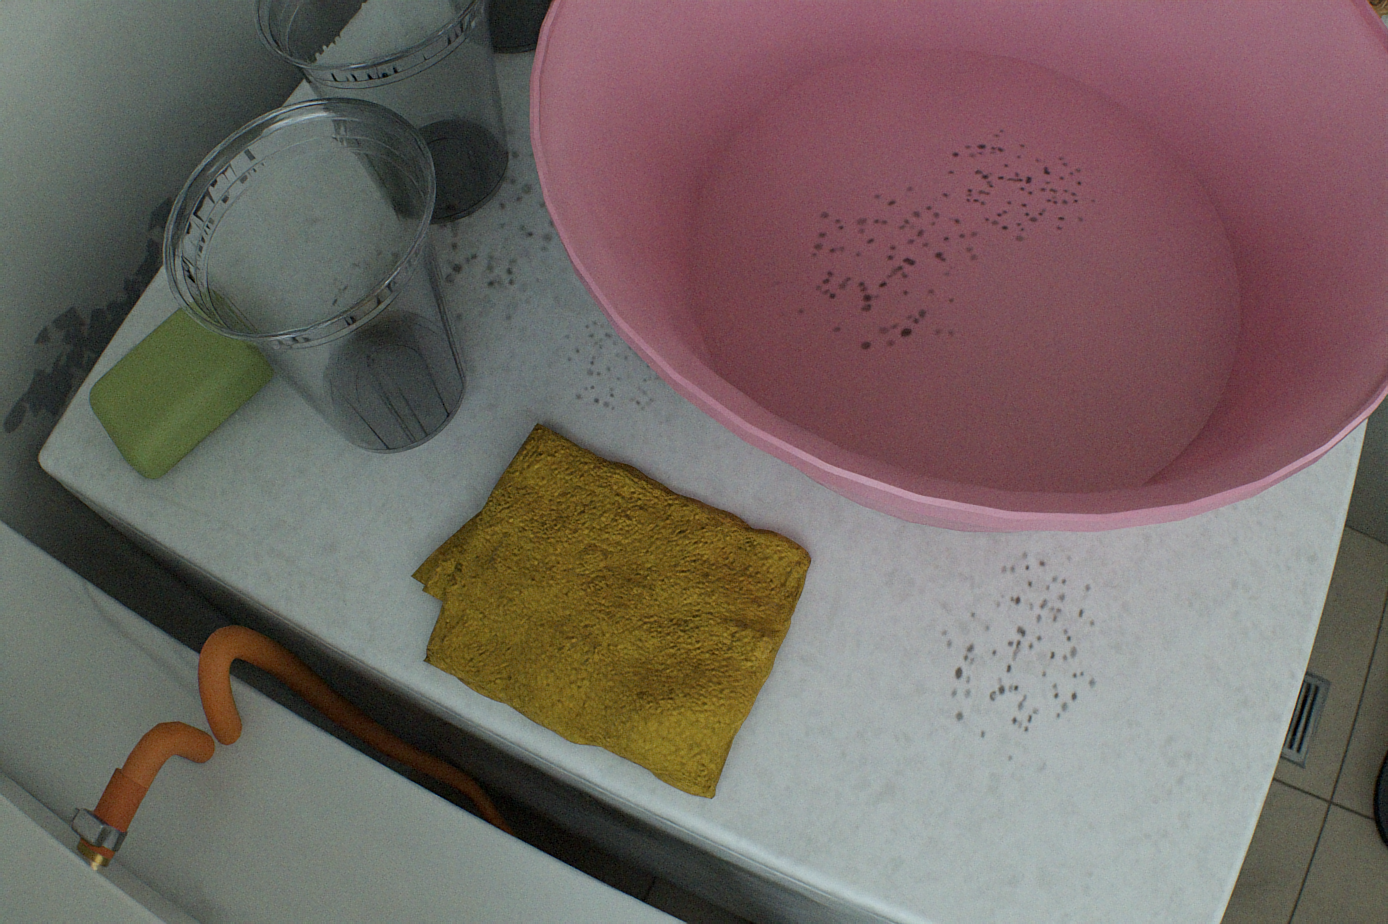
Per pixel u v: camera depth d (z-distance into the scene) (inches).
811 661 16.46
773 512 17.39
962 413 17.70
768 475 17.63
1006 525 12.33
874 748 15.91
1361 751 46.90
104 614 19.34
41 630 19.26
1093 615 16.47
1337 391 13.01
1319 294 15.80
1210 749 15.55
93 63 19.29
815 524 17.28
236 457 18.24
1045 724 15.88
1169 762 15.52
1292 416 13.68
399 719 27.98
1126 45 19.20
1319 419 12.81
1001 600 16.65
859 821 15.51
